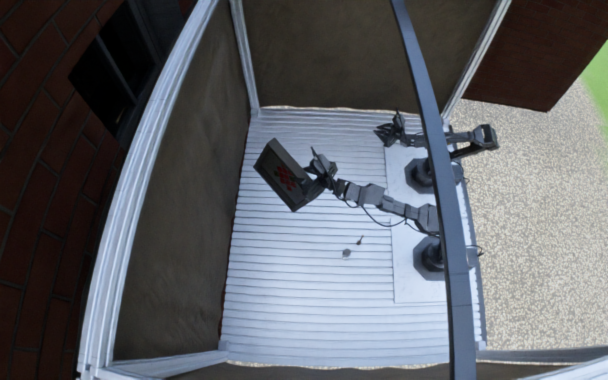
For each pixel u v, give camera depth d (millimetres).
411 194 1428
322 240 1341
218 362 980
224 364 1042
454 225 440
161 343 657
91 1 522
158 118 560
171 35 1071
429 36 1195
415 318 1182
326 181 928
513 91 2629
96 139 633
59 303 509
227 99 1196
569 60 2129
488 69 2445
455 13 1066
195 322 920
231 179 1331
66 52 488
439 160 493
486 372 736
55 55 459
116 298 428
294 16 1158
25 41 377
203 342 958
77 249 580
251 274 1273
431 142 509
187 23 707
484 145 1100
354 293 1236
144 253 616
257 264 1295
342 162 1529
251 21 1181
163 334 676
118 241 445
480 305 1196
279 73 1466
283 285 1253
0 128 360
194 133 871
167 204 717
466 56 1264
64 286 530
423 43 1235
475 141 1124
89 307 396
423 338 1144
